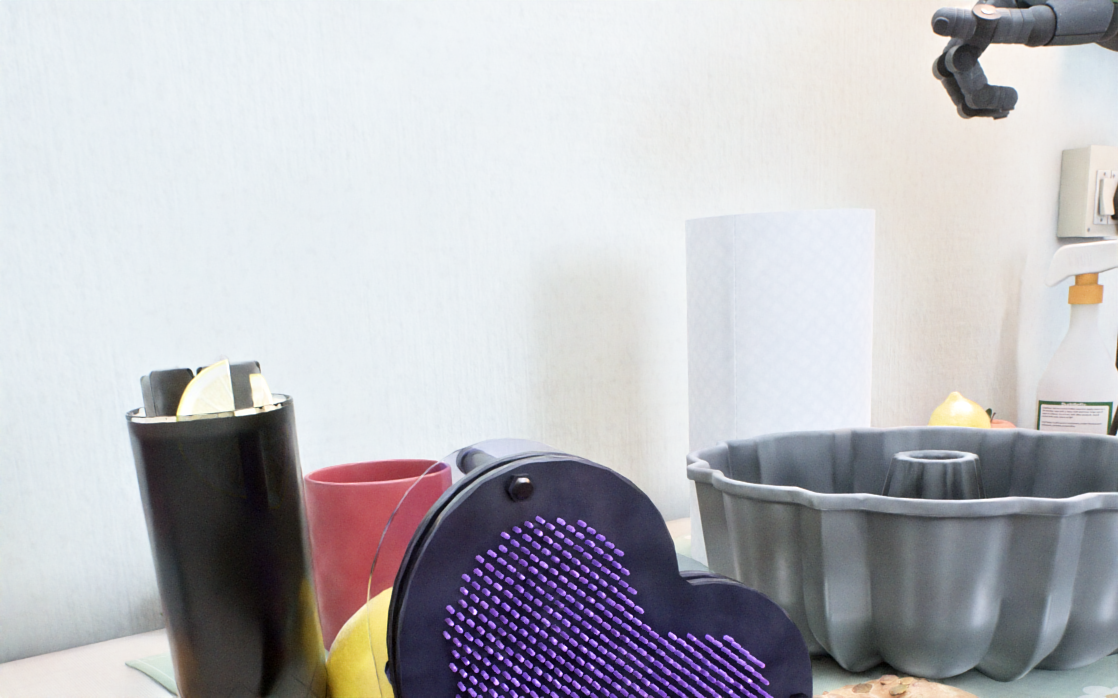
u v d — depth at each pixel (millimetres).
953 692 453
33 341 637
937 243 1118
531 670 353
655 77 870
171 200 668
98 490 673
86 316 651
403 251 766
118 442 675
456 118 773
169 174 665
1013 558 481
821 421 716
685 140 899
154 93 652
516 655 350
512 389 841
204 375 423
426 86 755
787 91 957
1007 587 486
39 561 660
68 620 675
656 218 895
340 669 488
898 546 486
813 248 688
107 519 679
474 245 799
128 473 681
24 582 657
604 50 836
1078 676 539
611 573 354
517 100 799
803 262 689
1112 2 662
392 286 766
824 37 972
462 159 781
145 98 650
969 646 497
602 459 906
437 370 799
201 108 669
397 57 739
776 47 941
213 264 690
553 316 851
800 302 695
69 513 665
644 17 853
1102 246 1126
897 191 1067
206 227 684
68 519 665
